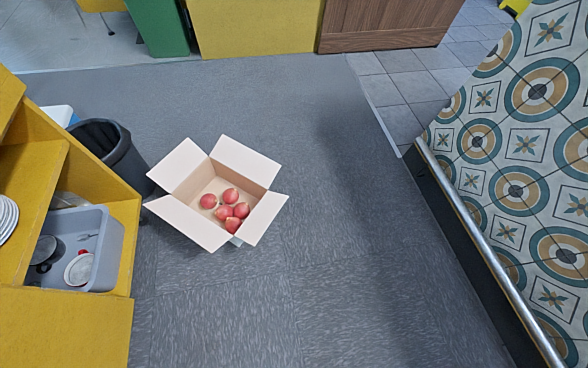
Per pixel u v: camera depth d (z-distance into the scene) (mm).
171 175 848
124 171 813
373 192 1056
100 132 845
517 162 663
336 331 779
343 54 1595
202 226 758
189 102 1298
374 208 1016
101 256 641
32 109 474
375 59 1587
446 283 871
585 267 554
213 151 931
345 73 1492
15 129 506
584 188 535
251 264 876
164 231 925
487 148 740
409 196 1054
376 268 888
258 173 882
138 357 722
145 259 869
